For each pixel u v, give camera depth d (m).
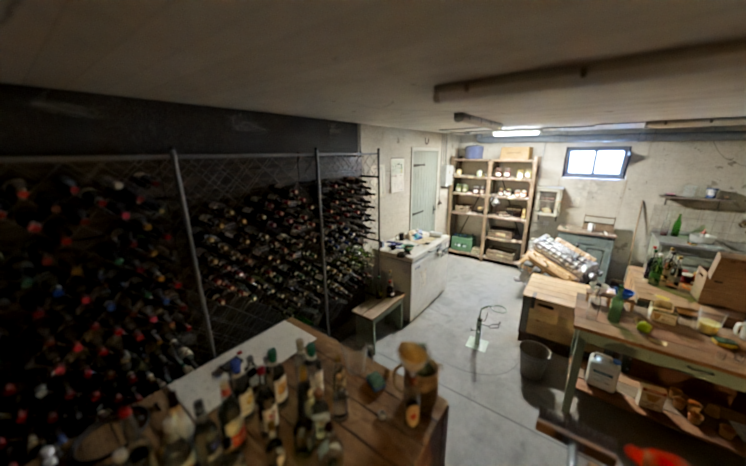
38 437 1.336
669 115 2.491
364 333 2.866
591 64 0.960
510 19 0.648
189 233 1.598
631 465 1.845
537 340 3.062
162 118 1.665
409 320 3.334
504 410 2.239
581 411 2.227
